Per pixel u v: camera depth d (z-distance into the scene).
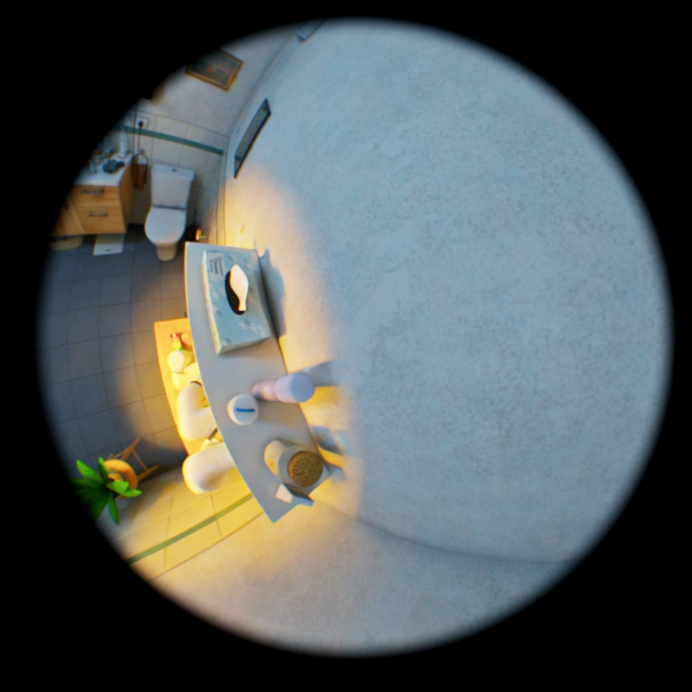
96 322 0.572
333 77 0.165
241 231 0.506
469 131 0.103
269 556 0.258
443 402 0.195
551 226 0.091
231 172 0.610
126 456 0.449
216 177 0.869
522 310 0.128
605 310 0.070
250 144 0.415
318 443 0.396
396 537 0.285
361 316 0.251
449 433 0.194
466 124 0.101
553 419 0.112
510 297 0.134
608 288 0.065
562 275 0.096
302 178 0.279
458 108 0.095
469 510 0.177
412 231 0.183
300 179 0.283
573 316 0.094
